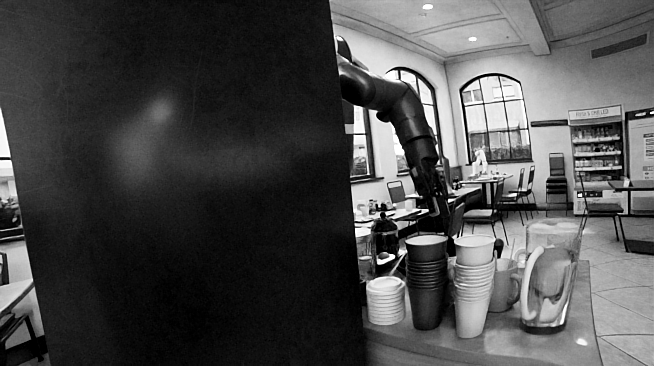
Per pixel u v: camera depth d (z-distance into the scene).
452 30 4.524
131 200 0.314
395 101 0.728
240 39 0.412
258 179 0.433
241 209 0.414
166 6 0.326
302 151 0.486
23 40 0.221
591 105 3.995
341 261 0.536
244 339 0.405
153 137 0.334
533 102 4.937
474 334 0.477
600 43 3.753
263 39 0.439
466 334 0.482
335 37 1.010
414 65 5.360
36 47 0.226
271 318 0.438
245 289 0.412
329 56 0.530
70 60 0.246
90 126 0.273
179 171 0.357
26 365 1.563
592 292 1.758
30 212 0.222
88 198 0.273
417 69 5.459
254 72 0.430
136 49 0.306
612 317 1.449
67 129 0.250
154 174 0.335
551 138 4.765
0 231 1.600
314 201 0.500
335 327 0.523
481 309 0.468
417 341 0.515
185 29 0.352
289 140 0.470
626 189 2.167
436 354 0.486
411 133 0.713
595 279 1.927
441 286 0.531
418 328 0.556
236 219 0.409
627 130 3.322
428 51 5.651
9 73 0.214
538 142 5.003
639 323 1.383
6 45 0.214
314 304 0.493
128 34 0.294
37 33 0.227
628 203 3.439
